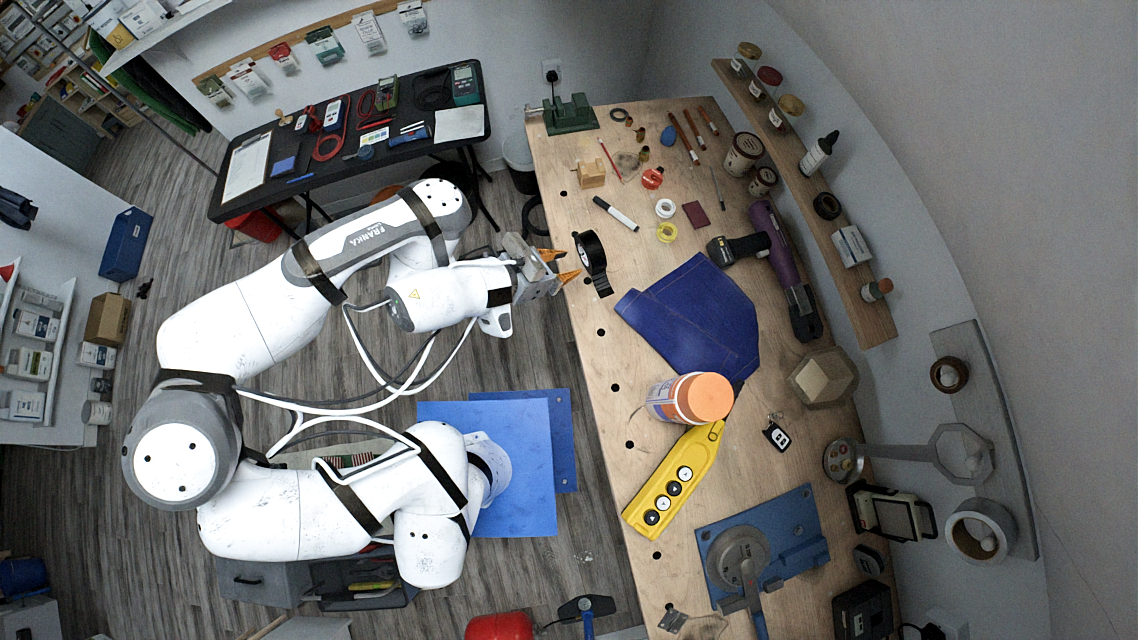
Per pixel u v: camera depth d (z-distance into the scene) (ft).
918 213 1.467
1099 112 0.209
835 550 1.810
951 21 0.440
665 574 1.831
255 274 1.016
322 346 5.073
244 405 4.672
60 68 4.881
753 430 2.145
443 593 3.853
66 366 3.845
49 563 2.909
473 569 4.000
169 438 0.592
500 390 4.895
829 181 2.098
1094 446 0.400
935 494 1.451
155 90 2.867
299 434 4.566
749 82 2.461
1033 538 0.802
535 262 1.753
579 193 2.776
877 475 1.956
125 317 5.090
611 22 3.863
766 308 2.445
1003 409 1.042
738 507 1.969
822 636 1.584
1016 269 0.669
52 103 5.472
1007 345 0.914
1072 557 0.494
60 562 2.997
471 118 3.493
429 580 1.211
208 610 3.333
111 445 4.152
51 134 5.622
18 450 3.692
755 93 2.274
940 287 1.407
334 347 5.072
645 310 2.370
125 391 4.582
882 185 1.669
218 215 3.175
